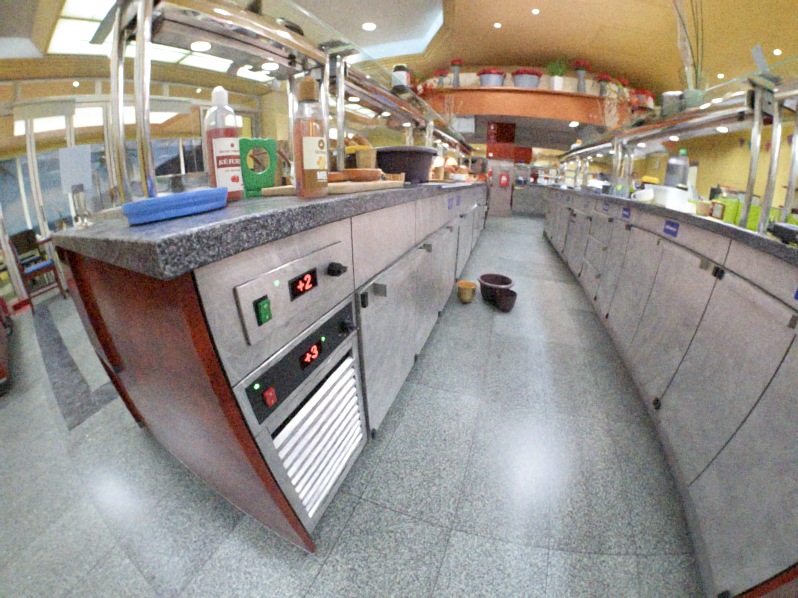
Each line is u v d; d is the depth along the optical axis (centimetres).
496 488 77.4
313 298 48.0
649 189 122.0
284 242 39.6
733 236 51.8
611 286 155.4
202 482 72.0
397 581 52.1
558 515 65.5
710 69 166.8
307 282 45.5
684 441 62.1
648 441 83.9
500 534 62.9
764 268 40.9
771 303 35.6
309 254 45.1
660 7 118.1
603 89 277.8
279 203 39.3
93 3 88.5
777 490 21.3
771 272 38.2
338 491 77.0
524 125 575.0
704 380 60.7
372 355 76.6
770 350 35.8
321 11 259.2
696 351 67.9
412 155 105.6
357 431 77.9
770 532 17.9
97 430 77.6
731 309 53.3
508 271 276.8
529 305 203.8
